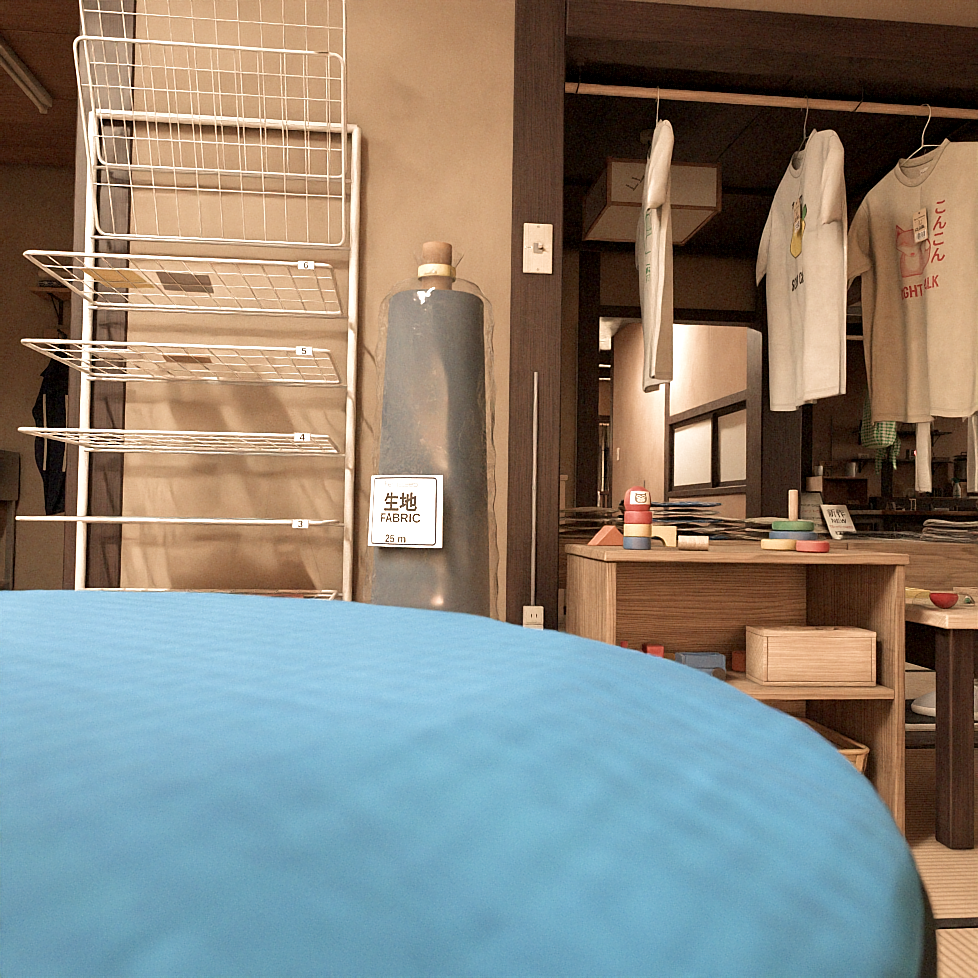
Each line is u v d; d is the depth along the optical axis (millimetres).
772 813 166
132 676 209
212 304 2089
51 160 4878
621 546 1708
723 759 188
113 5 2079
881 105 2446
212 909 102
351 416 2084
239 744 149
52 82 3992
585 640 293
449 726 166
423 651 254
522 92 2174
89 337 2031
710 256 5301
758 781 179
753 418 5337
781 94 3358
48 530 4892
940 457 9415
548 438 2157
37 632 281
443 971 102
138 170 2037
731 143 3835
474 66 2169
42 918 95
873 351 2594
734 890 134
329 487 2106
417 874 122
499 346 2156
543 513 2151
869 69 2332
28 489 4887
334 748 150
